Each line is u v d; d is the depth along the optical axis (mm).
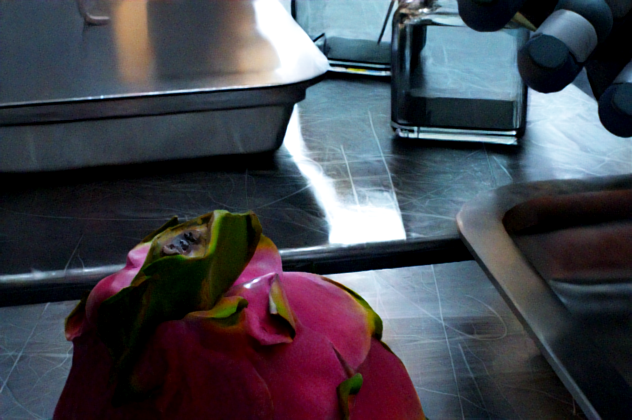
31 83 581
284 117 598
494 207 445
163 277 255
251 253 279
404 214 549
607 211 461
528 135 637
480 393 414
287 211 553
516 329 454
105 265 505
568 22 317
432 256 528
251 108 589
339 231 533
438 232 531
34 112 555
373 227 536
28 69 601
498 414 403
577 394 335
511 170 594
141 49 630
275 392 266
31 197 570
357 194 570
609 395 331
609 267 462
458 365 431
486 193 457
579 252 459
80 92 564
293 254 517
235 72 592
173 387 260
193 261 254
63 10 703
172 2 716
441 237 528
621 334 441
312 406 272
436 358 436
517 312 378
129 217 549
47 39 649
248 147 602
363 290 483
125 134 585
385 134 641
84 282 502
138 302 256
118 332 260
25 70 600
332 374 278
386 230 533
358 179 586
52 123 572
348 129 648
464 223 433
